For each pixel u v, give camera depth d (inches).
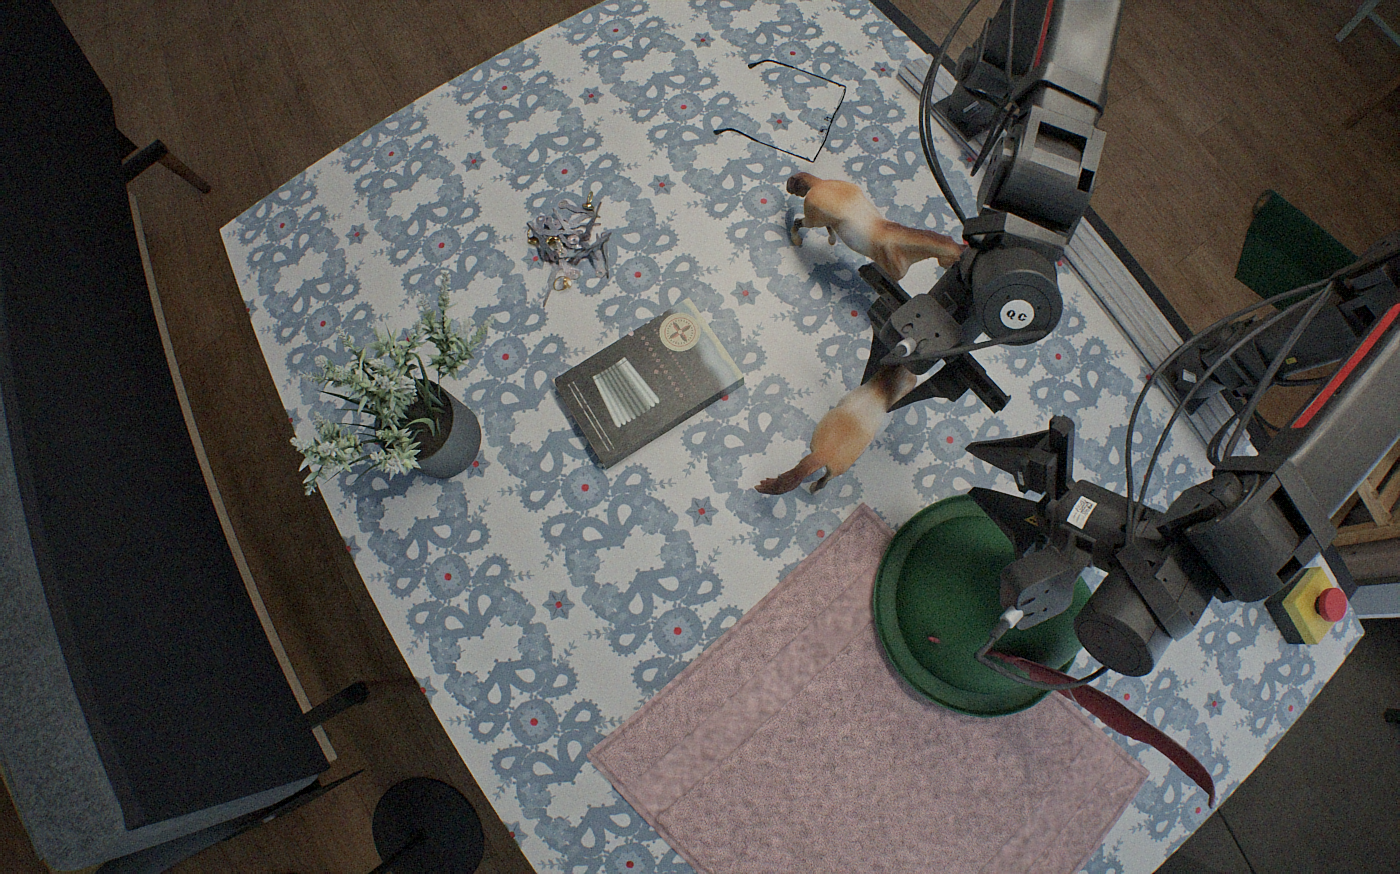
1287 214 64.72
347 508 28.70
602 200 32.63
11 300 26.12
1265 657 26.37
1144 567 15.29
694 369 29.44
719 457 29.26
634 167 33.13
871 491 28.82
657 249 31.88
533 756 25.97
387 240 32.25
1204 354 25.60
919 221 32.25
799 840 24.87
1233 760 25.16
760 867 24.58
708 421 29.67
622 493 28.87
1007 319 17.99
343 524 28.51
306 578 58.50
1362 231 68.57
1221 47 76.17
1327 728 53.02
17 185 30.08
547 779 25.72
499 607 27.61
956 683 25.76
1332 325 17.10
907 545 27.90
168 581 31.76
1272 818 50.94
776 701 26.42
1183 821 24.54
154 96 75.30
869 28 35.71
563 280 30.88
